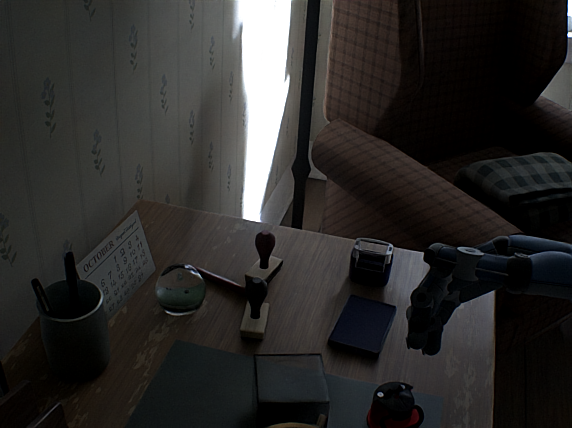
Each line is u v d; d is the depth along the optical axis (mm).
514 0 1961
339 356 868
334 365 854
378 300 971
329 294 977
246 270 1014
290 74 2326
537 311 1609
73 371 783
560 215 1675
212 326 903
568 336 2053
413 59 1557
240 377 824
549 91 2409
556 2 1822
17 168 846
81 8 919
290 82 2350
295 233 1106
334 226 1913
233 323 911
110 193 1139
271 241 958
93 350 779
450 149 2108
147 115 1229
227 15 1554
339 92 1759
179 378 815
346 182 1701
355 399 803
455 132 2086
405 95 1602
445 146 2087
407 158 1632
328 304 957
